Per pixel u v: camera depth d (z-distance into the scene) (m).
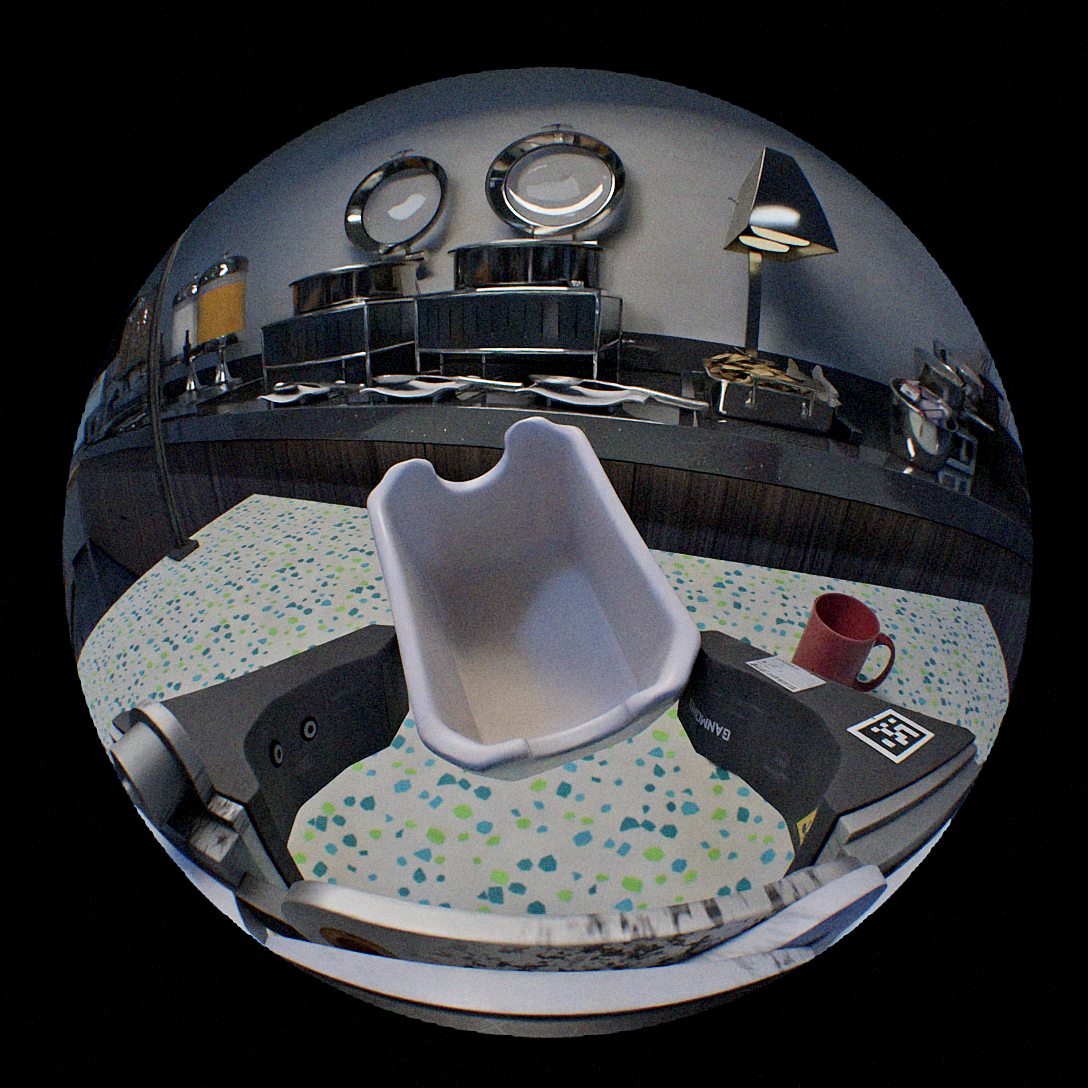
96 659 0.363
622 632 0.151
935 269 0.615
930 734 0.051
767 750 0.082
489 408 0.703
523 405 0.716
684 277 1.017
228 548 0.667
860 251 0.782
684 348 1.100
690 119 0.702
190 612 0.509
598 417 0.666
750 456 0.628
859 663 0.363
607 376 1.005
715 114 0.646
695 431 0.635
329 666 0.088
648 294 1.069
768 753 0.082
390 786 0.336
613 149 0.850
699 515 0.791
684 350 1.103
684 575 0.624
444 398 0.774
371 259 1.180
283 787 0.068
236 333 1.027
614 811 0.325
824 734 0.065
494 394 0.796
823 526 0.729
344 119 0.790
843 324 0.933
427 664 0.108
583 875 0.274
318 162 0.962
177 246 0.335
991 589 0.629
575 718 0.152
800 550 0.764
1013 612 0.602
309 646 0.479
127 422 1.161
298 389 0.903
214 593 0.553
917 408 0.574
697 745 0.102
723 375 0.718
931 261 0.599
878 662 0.451
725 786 0.338
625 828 0.310
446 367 1.138
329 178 1.014
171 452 1.120
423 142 0.915
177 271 1.290
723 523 0.785
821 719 0.067
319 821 0.293
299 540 0.693
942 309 0.720
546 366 1.126
